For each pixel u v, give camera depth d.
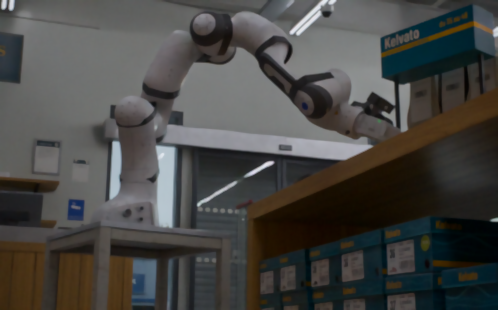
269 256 2.652
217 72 8.010
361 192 2.171
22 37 7.393
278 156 7.971
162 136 2.288
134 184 2.144
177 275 7.406
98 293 1.866
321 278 2.157
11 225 4.911
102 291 1.873
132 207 2.108
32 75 7.347
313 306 2.233
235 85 8.047
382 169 1.880
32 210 5.013
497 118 1.445
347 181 2.024
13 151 7.128
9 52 7.318
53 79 7.407
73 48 7.544
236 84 8.053
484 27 2.165
